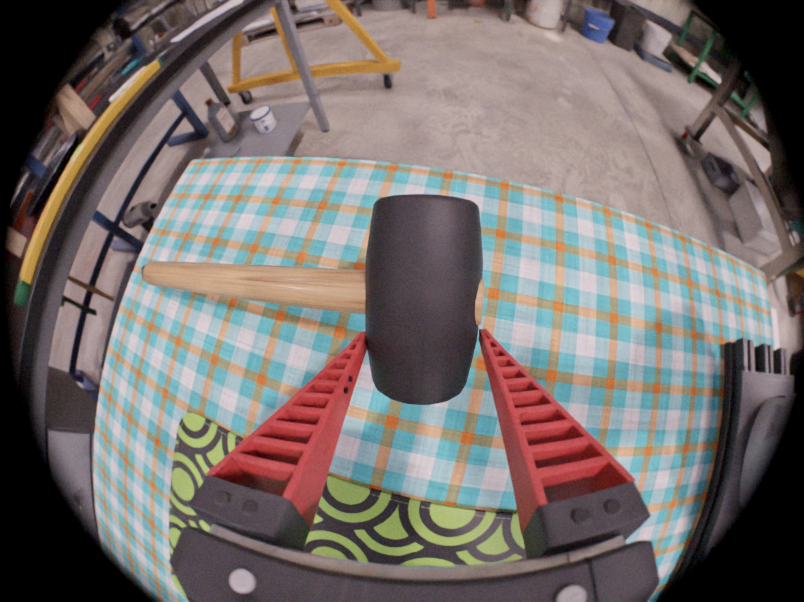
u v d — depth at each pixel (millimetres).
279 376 210
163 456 185
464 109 1311
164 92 405
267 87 1593
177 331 230
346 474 181
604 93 1376
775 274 546
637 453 163
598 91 1382
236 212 272
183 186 302
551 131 1231
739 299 192
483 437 185
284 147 1037
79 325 766
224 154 1067
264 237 257
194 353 221
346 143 1271
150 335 230
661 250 223
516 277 225
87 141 266
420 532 159
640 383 184
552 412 85
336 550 155
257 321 228
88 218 311
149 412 201
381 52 1184
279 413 90
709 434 152
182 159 1417
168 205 293
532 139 1212
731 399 149
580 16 1830
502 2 1944
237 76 1290
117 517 149
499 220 244
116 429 193
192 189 297
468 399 196
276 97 1517
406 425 192
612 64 1557
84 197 291
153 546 143
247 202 276
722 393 163
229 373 213
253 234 260
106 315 1065
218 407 203
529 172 1138
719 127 1323
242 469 69
